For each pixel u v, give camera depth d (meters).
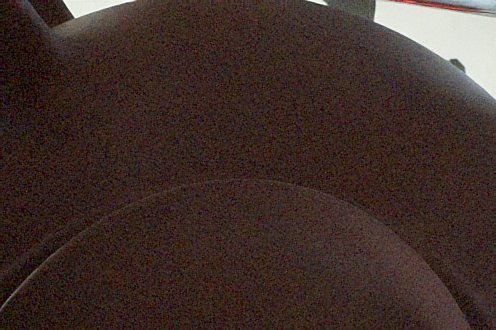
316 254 0.104
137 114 0.121
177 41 0.128
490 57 0.475
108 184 0.118
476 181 0.125
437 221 0.120
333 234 0.107
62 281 0.096
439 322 0.112
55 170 0.120
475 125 0.130
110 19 0.133
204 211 0.102
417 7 0.453
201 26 0.129
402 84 0.129
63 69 0.123
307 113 0.122
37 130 0.122
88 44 0.128
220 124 0.120
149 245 0.099
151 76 0.124
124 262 0.098
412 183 0.121
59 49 0.124
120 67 0.126
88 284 0.096
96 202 0.117
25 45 0.120
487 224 0.123
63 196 0.118
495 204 0.125
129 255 0.098
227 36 0.128
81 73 0.124
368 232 0.110
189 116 0.121
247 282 0.099
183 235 0.100
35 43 0.121
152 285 0.097
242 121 0.120
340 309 0.101
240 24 0.130
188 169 0.117
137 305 0.096
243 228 0.103
